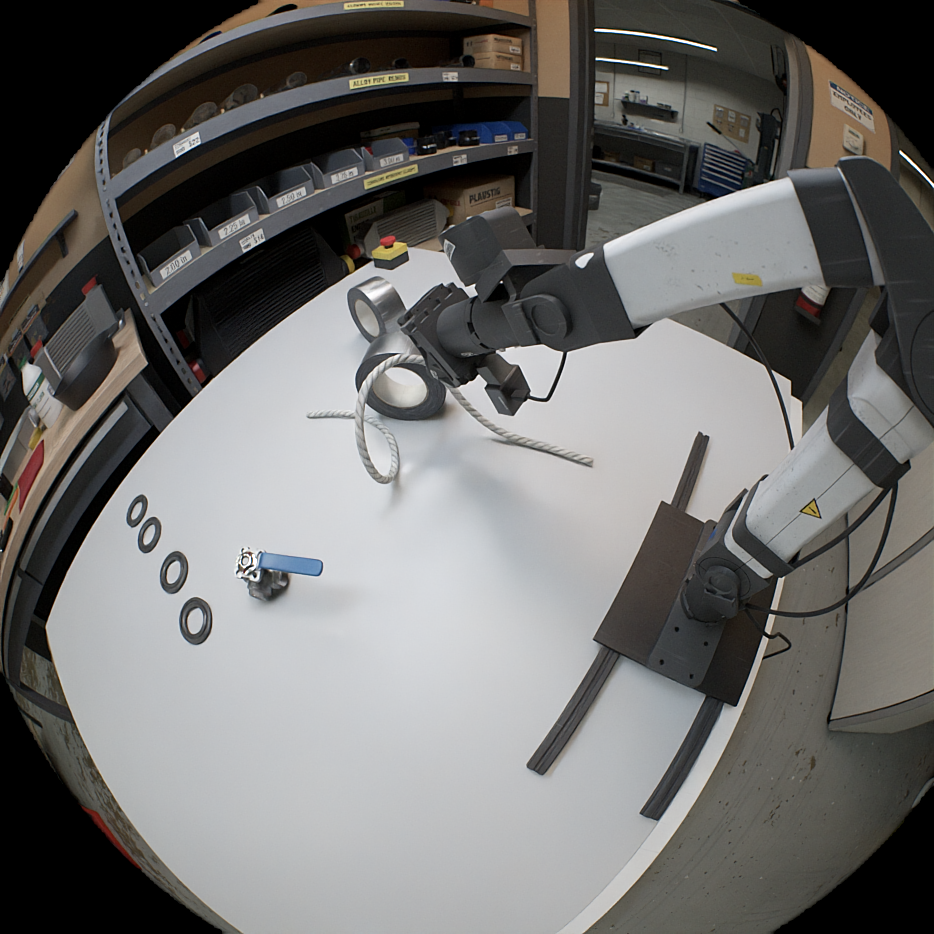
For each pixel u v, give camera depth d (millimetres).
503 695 368
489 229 248
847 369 1847
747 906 341
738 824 639
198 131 366
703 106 2973
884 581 791
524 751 331
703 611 345
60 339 460
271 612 415
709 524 431
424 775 315
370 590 437
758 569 250
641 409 585
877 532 926
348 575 447
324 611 420
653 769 306
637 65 2899
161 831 169
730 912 353
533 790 304
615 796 292
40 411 391
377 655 393
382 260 869
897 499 834
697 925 359
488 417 580
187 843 179
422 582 443
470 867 246
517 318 259
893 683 519
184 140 352
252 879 179
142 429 634
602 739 333
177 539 469
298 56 546
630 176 4528
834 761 663
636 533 469
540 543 467
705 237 146
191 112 435
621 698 358
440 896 217
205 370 913
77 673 290
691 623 366
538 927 183
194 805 233
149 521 477
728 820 660
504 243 255
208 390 668
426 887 224
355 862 237
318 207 825
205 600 417
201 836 201
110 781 181
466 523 485
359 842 256
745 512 250
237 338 957
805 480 186
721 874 517
